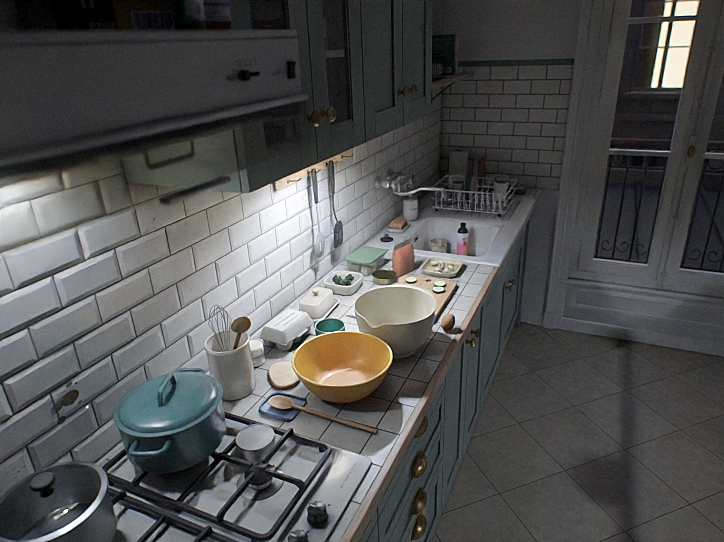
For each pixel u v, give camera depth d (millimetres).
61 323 1047
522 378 2902
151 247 1233
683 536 1964
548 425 2547
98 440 1169
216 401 1118
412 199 2600
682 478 2216
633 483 2202
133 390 1152
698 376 2856
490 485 2222
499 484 2225
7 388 967
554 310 3337
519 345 3210
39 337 1009
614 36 2681
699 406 2631
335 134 1306
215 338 1389
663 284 3006
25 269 965
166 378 1111
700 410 2603
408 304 1631
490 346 2475
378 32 1470
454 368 1811
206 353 1337
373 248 2143
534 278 3322
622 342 3195
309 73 1158
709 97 2613
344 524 1003
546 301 3324
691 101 2650
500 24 2849
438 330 1652
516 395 2768
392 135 2494
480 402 2383
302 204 1829
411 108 1768
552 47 2788
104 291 1132
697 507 2080
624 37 2670
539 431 2511
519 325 3417
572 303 3276
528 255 3280
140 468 1078
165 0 845
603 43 2711
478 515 2086
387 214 2576
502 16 2830
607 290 3159
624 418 2572
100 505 892
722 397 2688
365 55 1397
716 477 2214
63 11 846
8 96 459
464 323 1684
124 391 1219
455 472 2056
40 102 486
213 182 689
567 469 2288
